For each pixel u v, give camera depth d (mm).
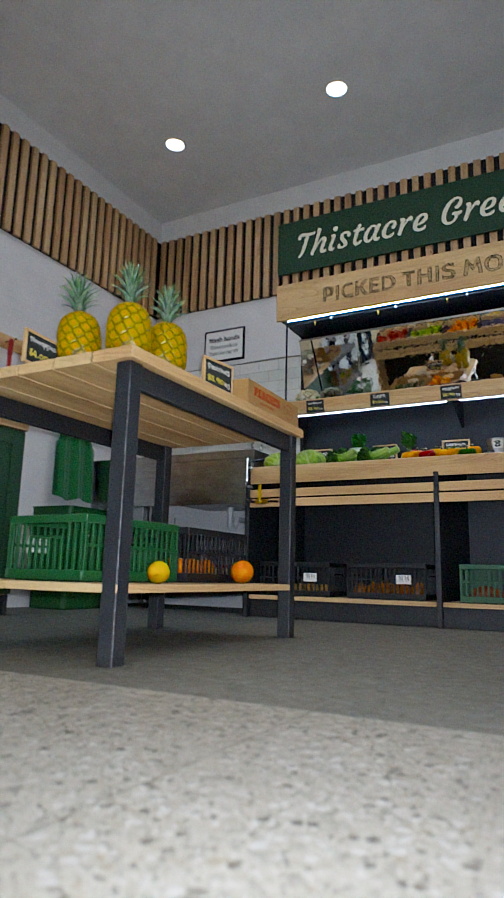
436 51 3380
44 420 2068
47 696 1090
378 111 3825
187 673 1380
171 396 1721
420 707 1077
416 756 778
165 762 727
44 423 2067
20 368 1717
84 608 3630
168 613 3415
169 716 961
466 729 927
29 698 1069
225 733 867
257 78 3595
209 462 3756
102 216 4441
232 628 2565
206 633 2321
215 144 4156
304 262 4371
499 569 2851
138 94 3738
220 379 2004
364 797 628
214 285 4740
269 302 4504
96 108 3860
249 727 905
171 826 544
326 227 4340
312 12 3165
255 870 467
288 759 752
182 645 1914
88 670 1386
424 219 4017
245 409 2022
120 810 577
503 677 1439
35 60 3508
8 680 1236
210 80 3618
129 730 870
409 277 3591
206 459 3763
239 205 4785
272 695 1151
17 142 3810
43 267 3964
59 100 3802
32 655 1605
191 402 1805
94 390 1844
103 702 1052
